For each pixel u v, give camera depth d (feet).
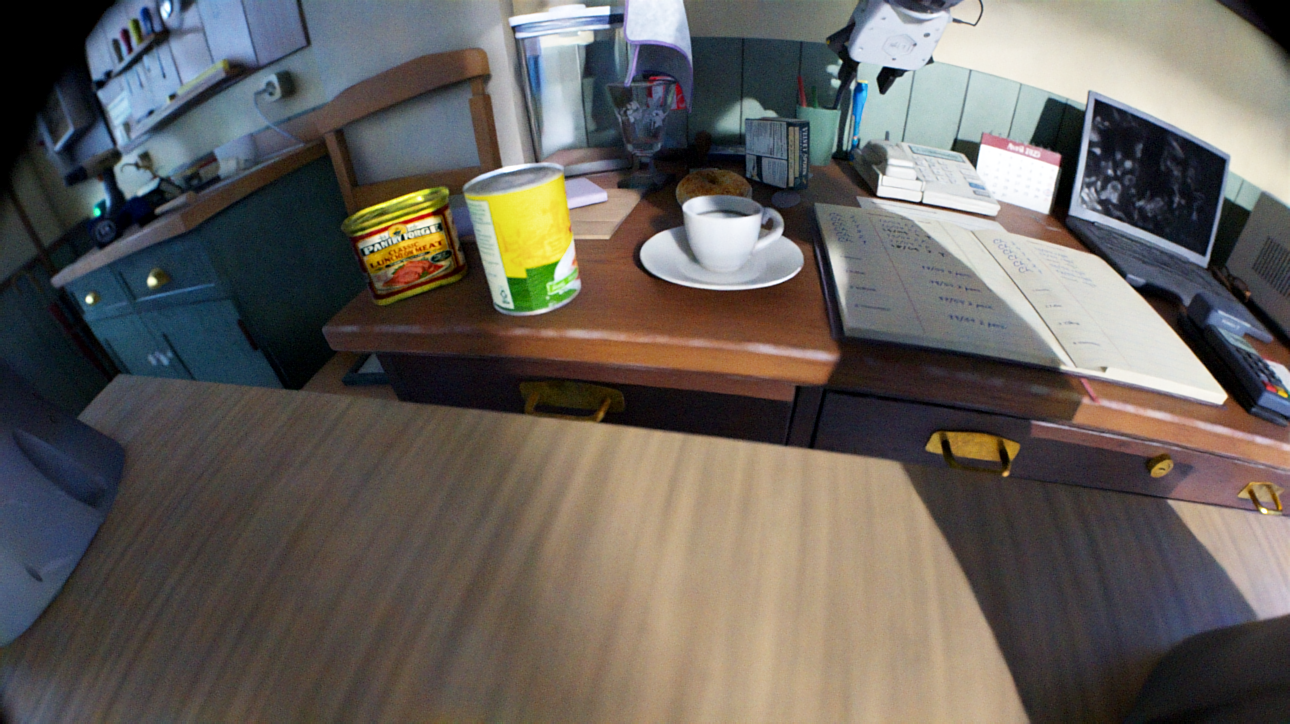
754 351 1.050
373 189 2.526
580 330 1.102
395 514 0.781
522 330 1.121
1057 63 1.595
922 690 0.563
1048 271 1.312
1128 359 0.973
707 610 0.663
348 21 1.806
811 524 0.758
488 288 1.280
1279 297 1.278
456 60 1.903
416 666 0.596
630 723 0.555
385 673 0.585
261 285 2.322
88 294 2.281
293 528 0.755
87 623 0.550
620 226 1.559
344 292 3.087
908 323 1.050
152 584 0.641
